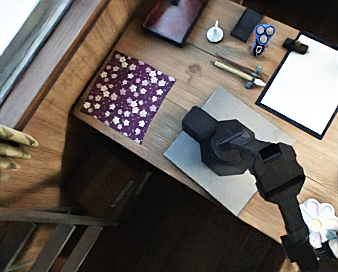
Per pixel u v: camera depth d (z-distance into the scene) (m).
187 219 1.687
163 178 1.757
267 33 0.928
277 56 1.074
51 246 1.260
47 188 1.318
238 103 1.040
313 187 0.960
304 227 0.651
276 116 1.027
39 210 1.250
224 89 1.058
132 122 1.094
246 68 1.059
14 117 0.905
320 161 0.975
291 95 1.032
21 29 0.904
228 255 1.616
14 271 1.450
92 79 1.188
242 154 0.907
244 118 1.025
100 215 1.368
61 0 0.952
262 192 0.585
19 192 1.138
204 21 1.145
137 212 1.734
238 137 0.822
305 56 1.055
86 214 1.773
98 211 1.373
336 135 0.986
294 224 0.645
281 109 1.026
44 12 0.948
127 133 1.087
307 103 1.018
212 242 1.641
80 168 1.431
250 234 1.624
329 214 0.925
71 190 1.413
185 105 1.081
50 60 0.932
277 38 1.089
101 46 1.126
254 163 0.569
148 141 1.070
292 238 0.657
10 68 0.929
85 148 1.452
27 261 1.417
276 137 0.996
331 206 0.924
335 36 1.803
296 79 1.041
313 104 1.014
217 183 0.990
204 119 0.988
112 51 1.171
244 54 1.093
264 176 0.576
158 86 1.111
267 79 1.060
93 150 1.442
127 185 1.437
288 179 0.578
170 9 1.170
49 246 1.261
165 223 1.699
